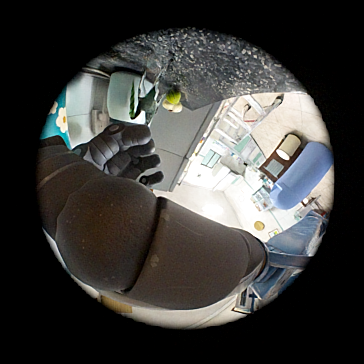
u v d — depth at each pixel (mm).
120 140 51
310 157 298
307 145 339
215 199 3740
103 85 138
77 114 109
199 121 421
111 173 63
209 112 389
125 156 71
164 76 101
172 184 768
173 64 59
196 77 80
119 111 142
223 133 864
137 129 54
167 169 635
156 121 387
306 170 349
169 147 512
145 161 95
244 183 3504
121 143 54
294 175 491
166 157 560
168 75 94
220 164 2941
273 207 2011
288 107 299
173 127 428
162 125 409
